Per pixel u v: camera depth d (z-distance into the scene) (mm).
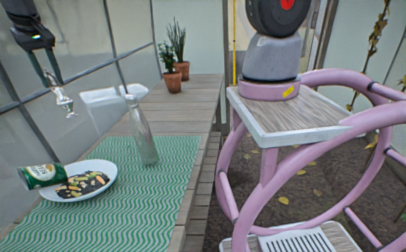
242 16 3790
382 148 944
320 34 2062
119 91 1530
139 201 736
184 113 1326
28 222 675
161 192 768
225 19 1964
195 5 1923
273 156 471
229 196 732
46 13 896
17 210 829
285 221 1663
